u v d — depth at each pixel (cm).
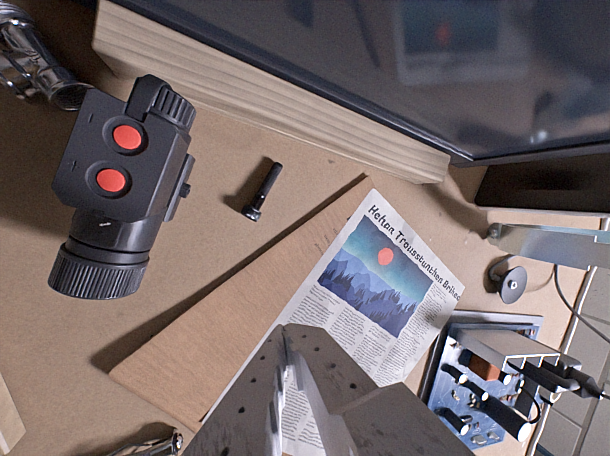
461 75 12.0
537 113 13.6
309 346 8.2
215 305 18.9
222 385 20.3
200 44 13.2
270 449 5.8
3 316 14.7
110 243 11.1
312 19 10.7
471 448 35.8
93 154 9.5
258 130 18.4
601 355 89.4
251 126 18.2
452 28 9.5
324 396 6.0
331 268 22.4
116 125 9.7
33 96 12.6
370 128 18.0
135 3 11.8
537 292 37.5
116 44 11.9
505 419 32.7
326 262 22.1
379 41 11.0
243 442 5.2
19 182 14.0
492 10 8.5
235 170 18.3
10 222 14.2
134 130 9.9
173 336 17.9
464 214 28.5
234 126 17.8
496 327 33.0
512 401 38.1
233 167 18.2
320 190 21.2
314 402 7.1
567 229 26.1
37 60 12.0
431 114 16.4
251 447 5.0
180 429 20.0
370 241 23.5
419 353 29.1
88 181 9.6
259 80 14.6
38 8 13.2
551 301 39.6
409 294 26.6
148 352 17.2
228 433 5.4
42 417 16.3
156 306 17.8
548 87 11.5
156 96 11.2
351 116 17.2
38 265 15.0
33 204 14.4
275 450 6.3
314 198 21.1
